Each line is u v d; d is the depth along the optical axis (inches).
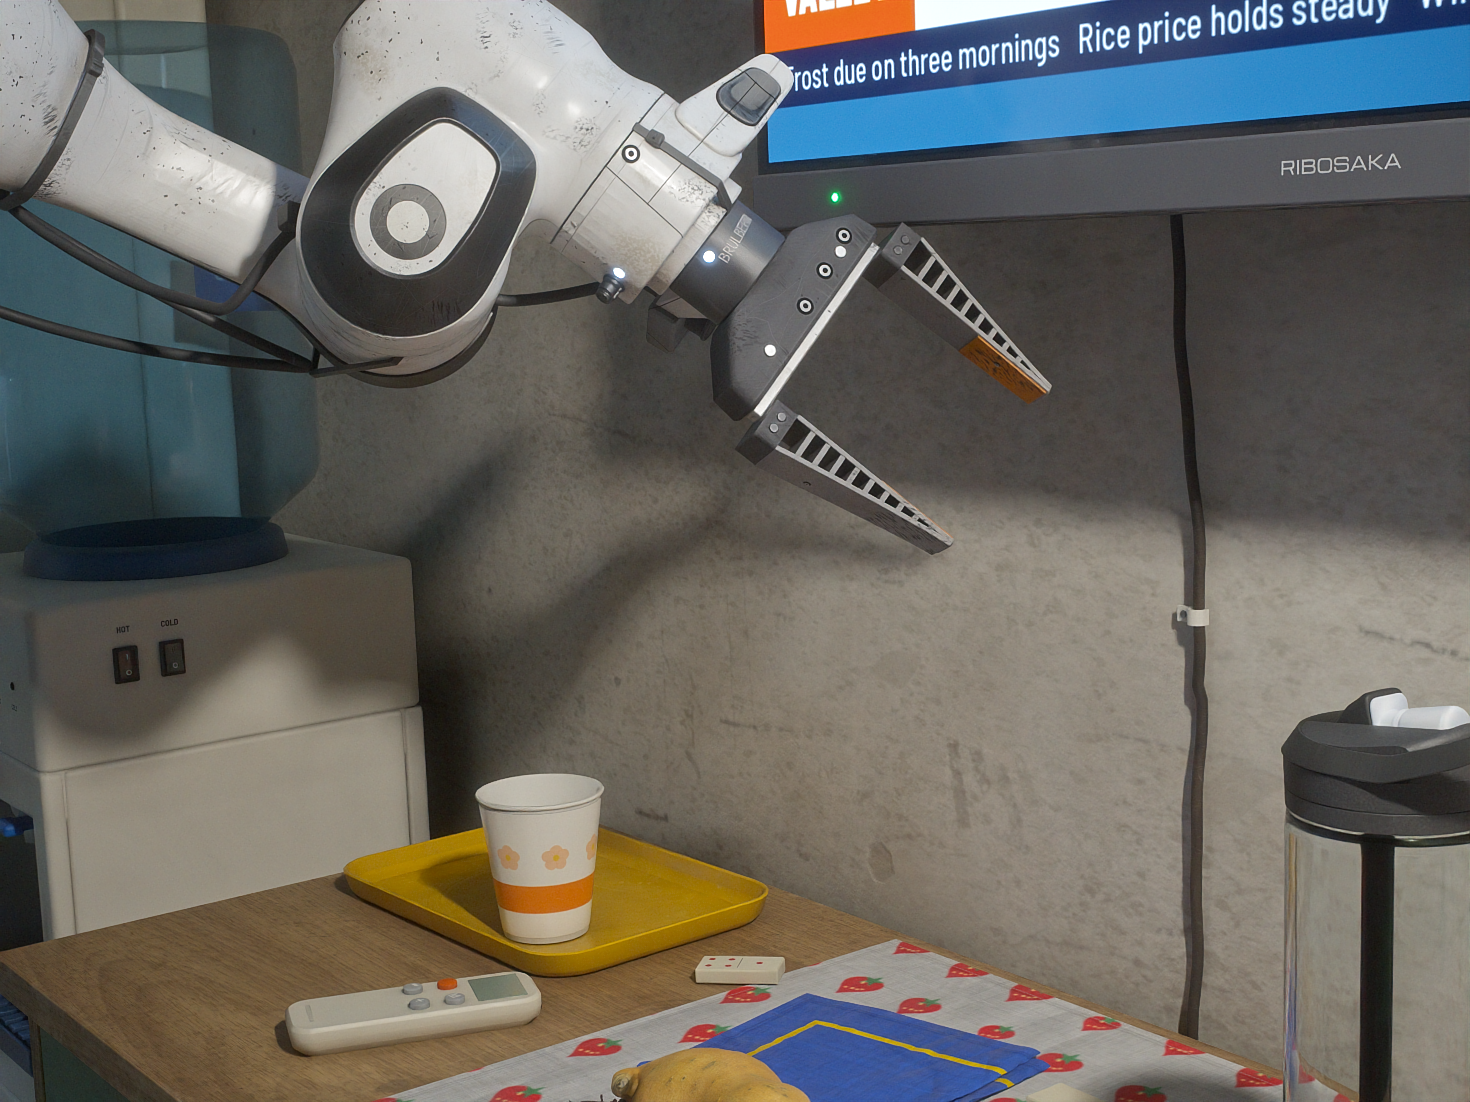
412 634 63.43
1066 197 35.07
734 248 36.47
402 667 63.29
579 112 35.52
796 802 51.90
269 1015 44.37
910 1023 42.06
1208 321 39.64
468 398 62.75
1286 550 38.79
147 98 38.19
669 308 39.10
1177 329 39.50
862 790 49.74
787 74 37.30
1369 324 36.75
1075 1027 41.99
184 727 59.10
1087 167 34.61
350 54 35.44
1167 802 41.92
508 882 47.71
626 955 46.58
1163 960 42.51
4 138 34.97
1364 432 37.09
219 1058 42.06
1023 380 38.59
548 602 60.39
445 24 35.10
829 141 40.00
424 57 35.10
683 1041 41.99
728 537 52.90
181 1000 45.47
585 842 47.80
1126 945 43.30
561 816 47.15
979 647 45.85
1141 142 33.82
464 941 48.06
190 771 59.34
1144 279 40.80
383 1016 42.26
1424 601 36.50
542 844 47.19
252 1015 44.41
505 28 35.26
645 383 55.09
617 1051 41.58
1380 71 30.02
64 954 48.81
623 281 36.50
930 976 45.20
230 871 60.41
